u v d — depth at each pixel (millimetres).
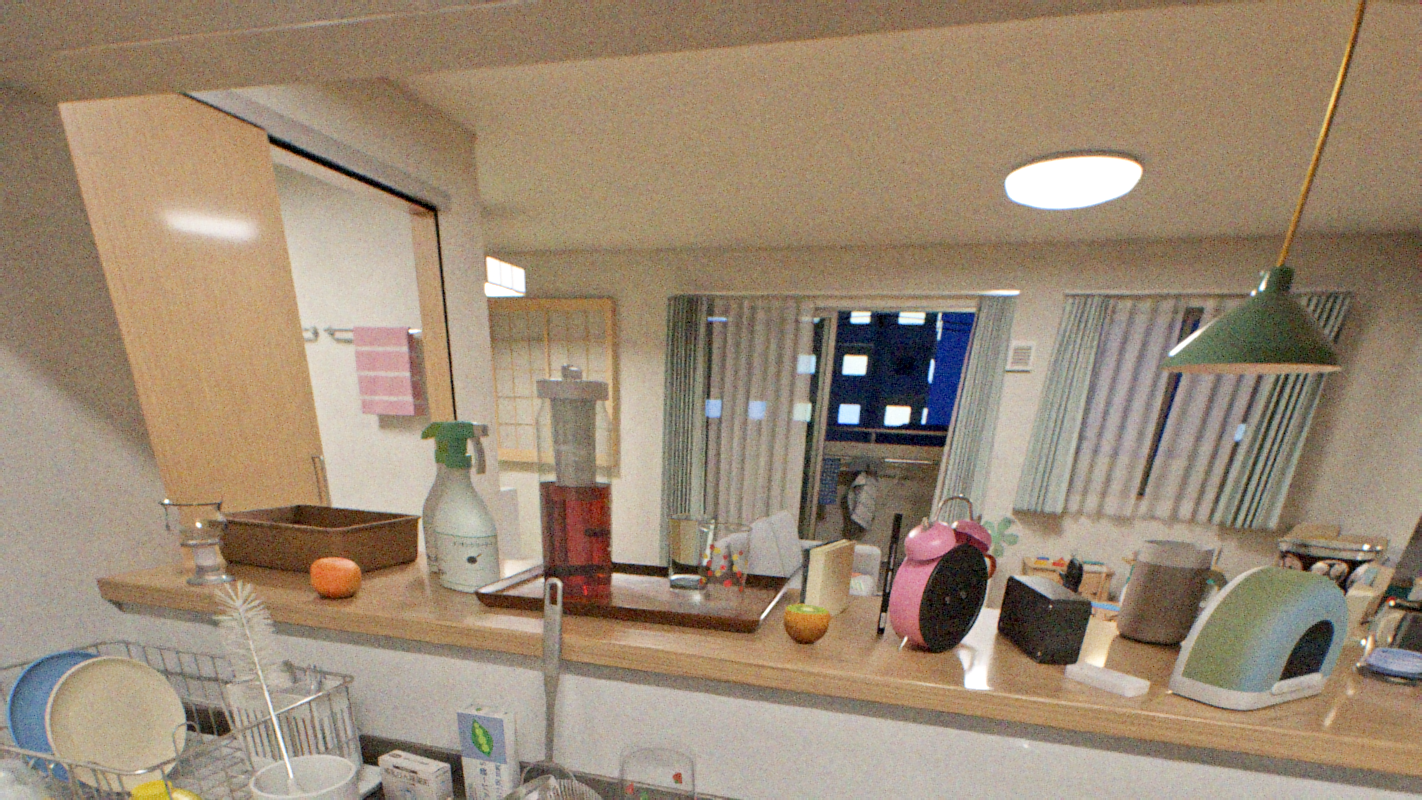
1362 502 4844
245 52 755
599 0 629
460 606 966
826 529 7743
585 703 916
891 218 4485
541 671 915
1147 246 4766
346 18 678
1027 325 5122
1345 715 713
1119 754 751
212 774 959
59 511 984
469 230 3457
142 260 2086
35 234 914
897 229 4736
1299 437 4842
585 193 4231
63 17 693
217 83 834
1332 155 3236
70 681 838
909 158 3457
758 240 5191
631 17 654
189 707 1116
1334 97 1499
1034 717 737
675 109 3011
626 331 5908
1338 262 4540
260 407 2515
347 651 992
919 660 824
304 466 2732
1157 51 2410
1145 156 3329
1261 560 5292
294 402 2642
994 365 5155
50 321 943
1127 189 3495
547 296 5972
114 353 1019
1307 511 5096
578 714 925
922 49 2453
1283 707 728
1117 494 5315
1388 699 762
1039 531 5637
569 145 3472
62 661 882
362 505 4241
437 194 3132
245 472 2503
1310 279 4608
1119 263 4841
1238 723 685
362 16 673
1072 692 745
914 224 4600
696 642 853
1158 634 912
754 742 869
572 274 5848
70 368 972
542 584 1076
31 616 973
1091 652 881
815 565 914
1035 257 4955
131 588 1027
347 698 940
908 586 807
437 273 3317
